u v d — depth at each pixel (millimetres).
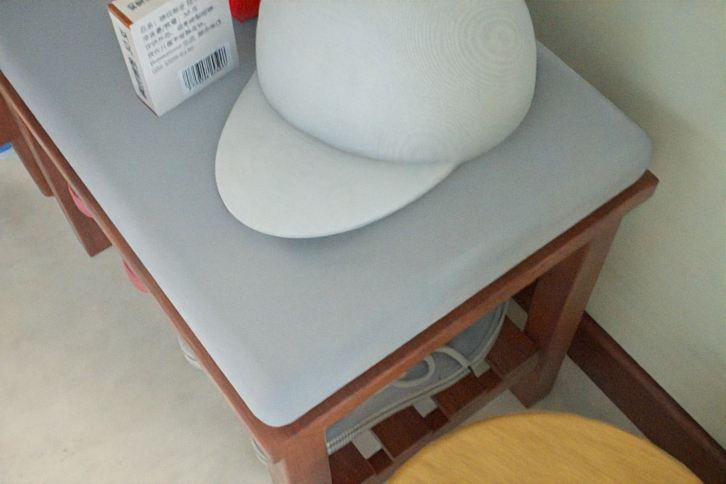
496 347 836
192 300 538
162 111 607
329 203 547
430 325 575
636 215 762
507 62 550
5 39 649
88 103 616
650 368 878
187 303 540
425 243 555
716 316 746
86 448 933
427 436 799
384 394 757
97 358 986
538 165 585
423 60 515
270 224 538
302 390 512
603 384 951
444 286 544
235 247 554
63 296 1027
